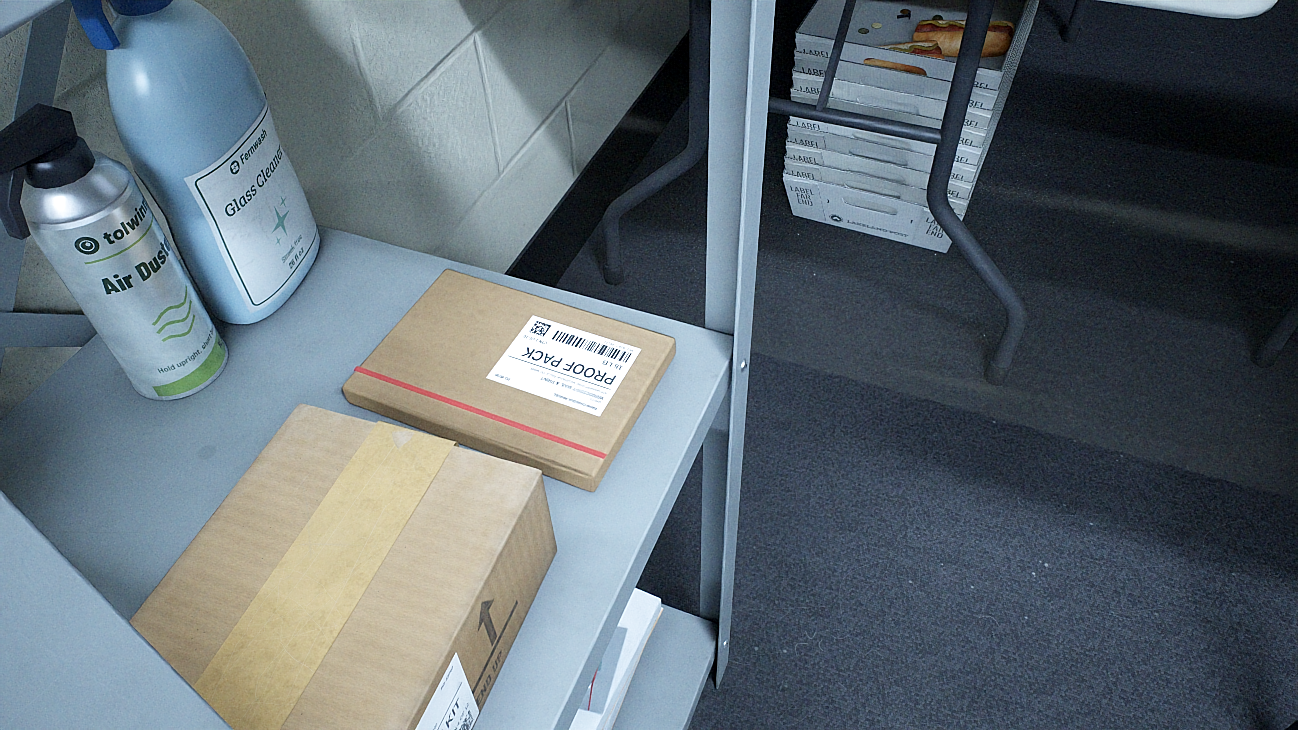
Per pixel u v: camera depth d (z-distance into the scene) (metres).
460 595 0.437
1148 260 1.506
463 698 0.450
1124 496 1.205
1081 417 1.294
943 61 1.251
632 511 0.565
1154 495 1.205
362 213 0.989
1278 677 1.039
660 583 1.141
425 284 0.709
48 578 0.150
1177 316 1.419
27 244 0.644
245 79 0.613
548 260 1.457
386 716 0.399
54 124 0.514
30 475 0.598
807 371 1.368
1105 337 1.395
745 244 0.566
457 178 1.150
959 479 1.231
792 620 1.103
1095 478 1.225
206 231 0.619
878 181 1.431
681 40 1.771
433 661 0.416
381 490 0.477
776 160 1.721
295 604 0.435
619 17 1.477
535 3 1.214
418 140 1.049
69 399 0.641
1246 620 1.085
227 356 0.662
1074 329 1.408
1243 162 1.673
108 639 0.165
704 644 0.980
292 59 0.833
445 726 0.436
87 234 0.532
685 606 1.120
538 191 1.372
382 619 0.430
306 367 0.654
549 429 0.587
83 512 0.577
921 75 1.283
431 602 0.435
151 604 0.439
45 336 0.649
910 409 1.313
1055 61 1.922
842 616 1.104
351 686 0.409
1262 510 1.184
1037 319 1.424
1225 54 1.919
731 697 1.043
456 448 0.496
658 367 0.622
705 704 1.038
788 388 1.347
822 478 1.239
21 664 0.149
